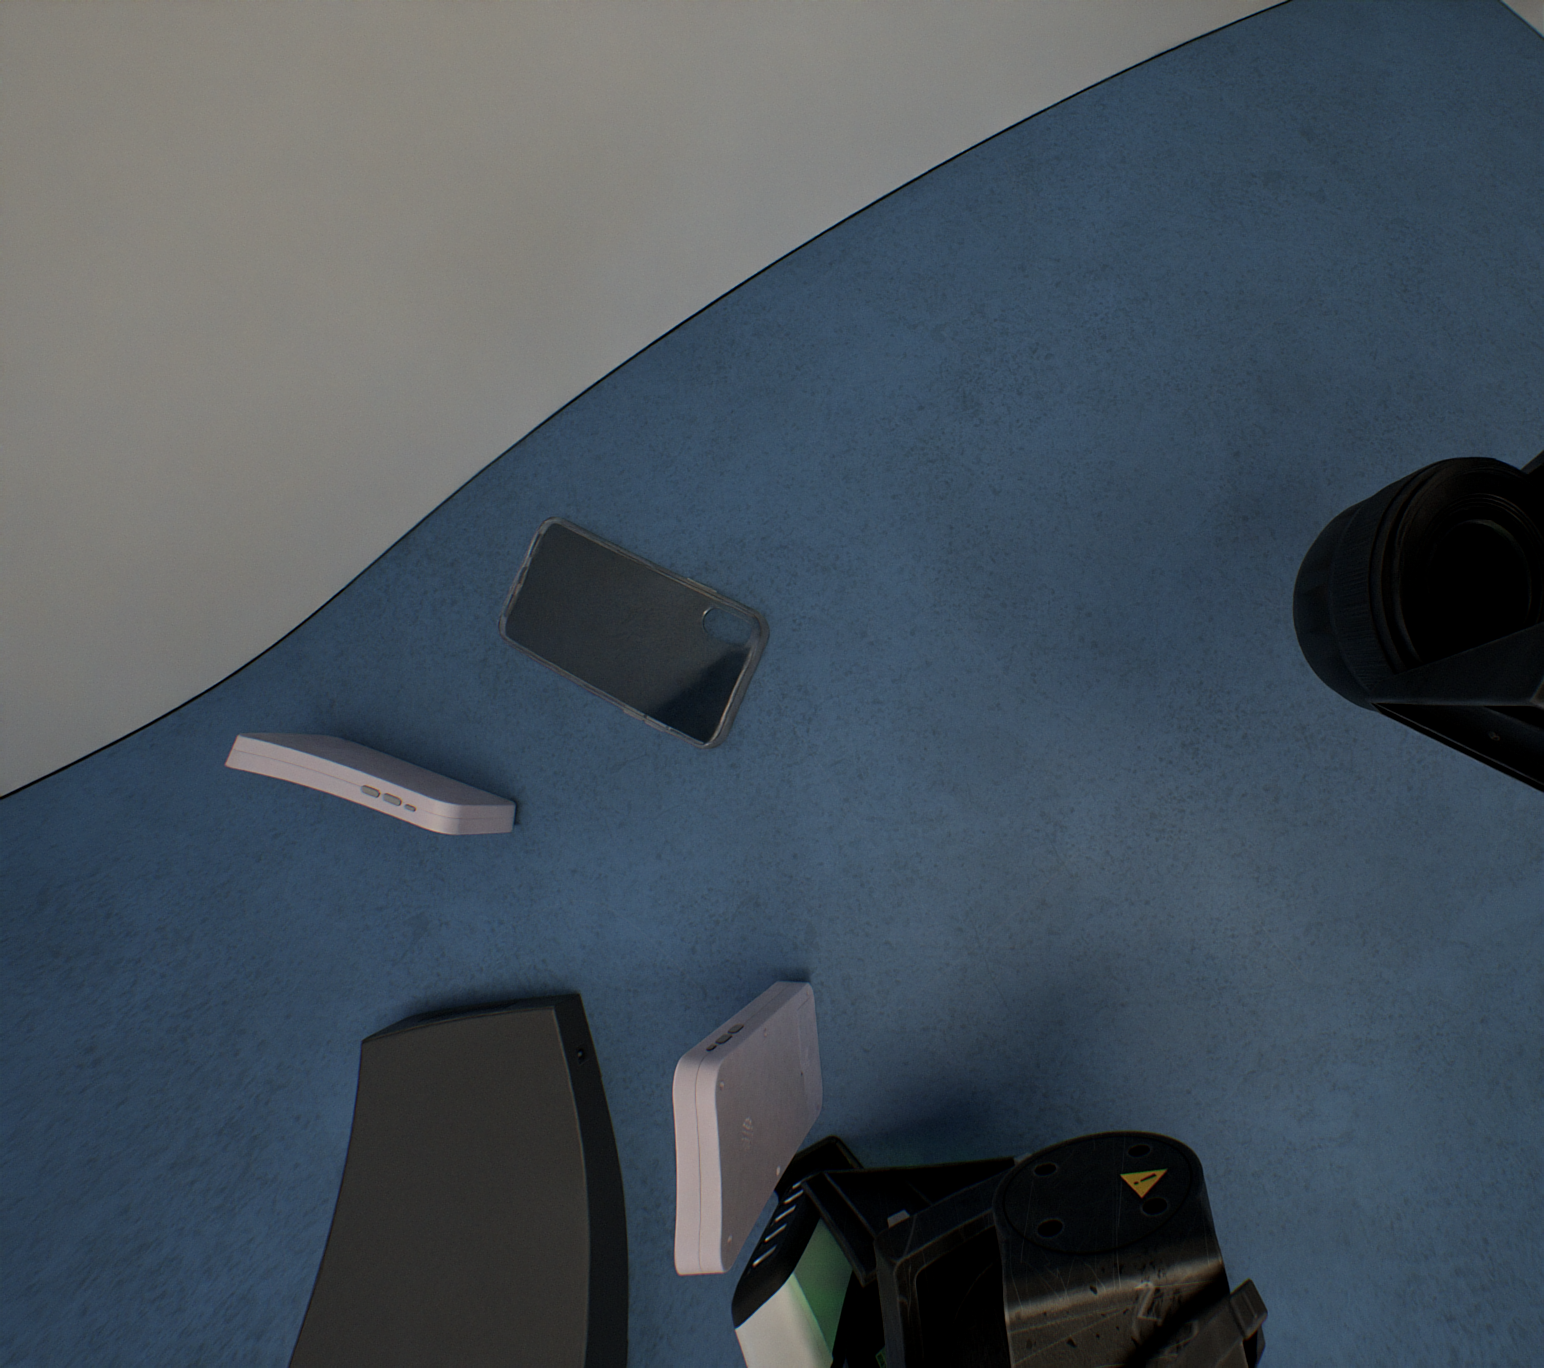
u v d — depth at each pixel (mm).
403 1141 307
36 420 249
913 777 390
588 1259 293
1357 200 486
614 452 442
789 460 439
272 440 308
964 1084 343
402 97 239
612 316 421
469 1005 349
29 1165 338
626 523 430
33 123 197
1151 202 485
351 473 361
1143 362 453
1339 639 219
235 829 376
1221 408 444
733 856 378
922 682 404
